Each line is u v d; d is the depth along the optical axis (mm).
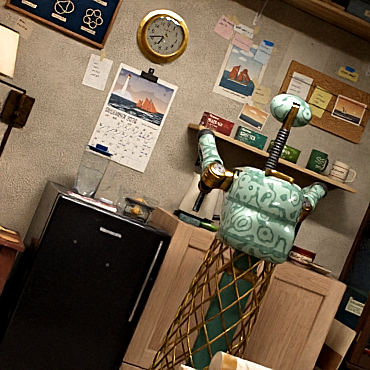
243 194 3404
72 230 3651
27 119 4078
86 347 3720
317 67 4374
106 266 3699
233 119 4310
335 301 4027
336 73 4399
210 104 4277
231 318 3442
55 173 4151
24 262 3827
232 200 3445
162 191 4273
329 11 4113
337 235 4497
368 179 4500
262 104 4334
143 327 3843
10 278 4033
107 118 4171
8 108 4050
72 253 3662
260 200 3364
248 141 4195
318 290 4003
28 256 3787
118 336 3745
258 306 3496
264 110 4339
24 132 4099
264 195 3363
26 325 3654
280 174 3430
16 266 4001
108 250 3694
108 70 4150
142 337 3847
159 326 3865
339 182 4317
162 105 4221
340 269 4521
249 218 3357
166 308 3863
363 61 4423
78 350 3714
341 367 4169
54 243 3641
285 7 4304
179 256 3843
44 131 4118
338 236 4499
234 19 4250
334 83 4392
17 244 3736
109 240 3690
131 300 3739
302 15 4327
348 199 4488
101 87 4150
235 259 3379
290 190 3387
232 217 3395
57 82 4106
